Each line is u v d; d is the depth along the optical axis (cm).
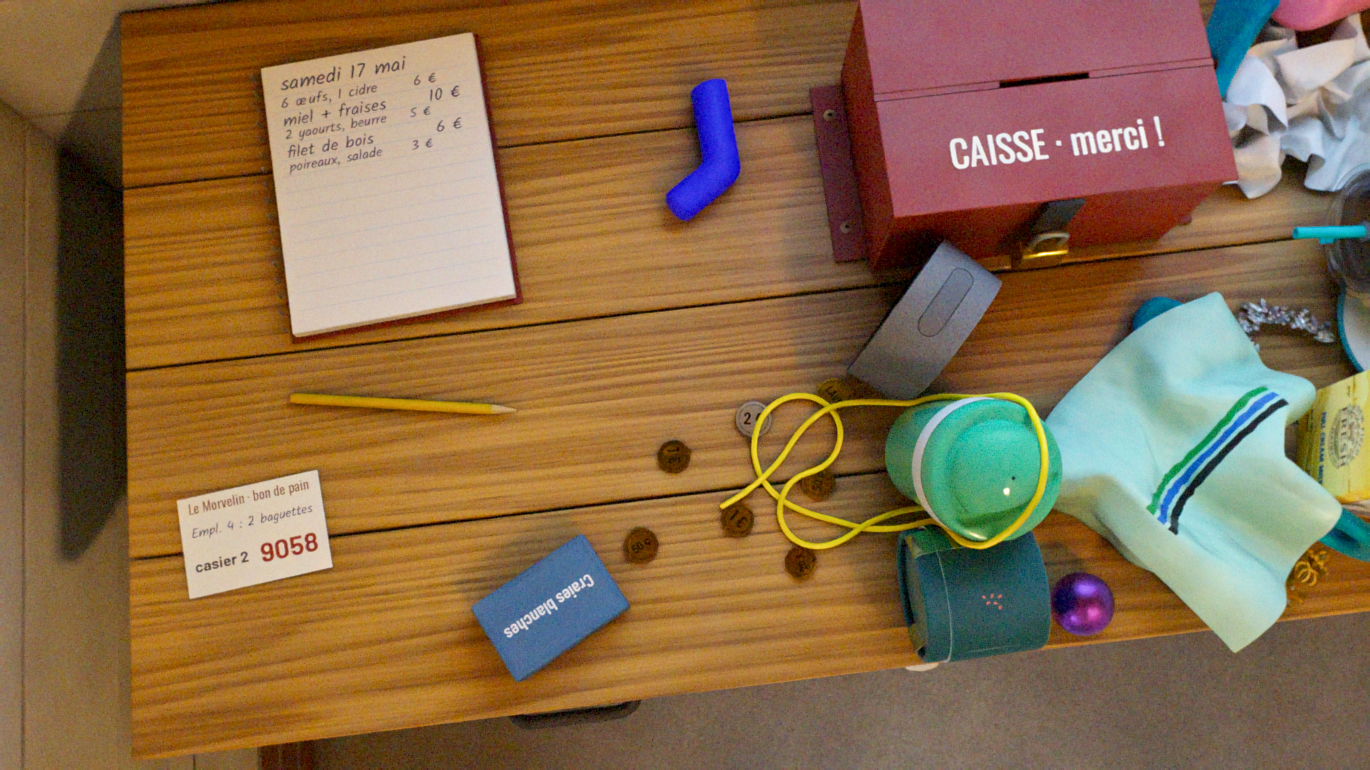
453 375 86.4
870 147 82.3
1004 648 75.9
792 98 91.0
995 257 88.3
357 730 81.2
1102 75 77.9
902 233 80.0
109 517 115.1
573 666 82.1
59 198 112.5
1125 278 87.9
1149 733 167.2
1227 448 79.9
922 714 167.7
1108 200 78.3
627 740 167.0
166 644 82.4
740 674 82.0
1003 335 87.0
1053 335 87.0
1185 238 88.6
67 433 109.0
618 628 82.6
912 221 77.8
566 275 88.0
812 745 166.9
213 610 82.9
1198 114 77.3
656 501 84.5
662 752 166.7
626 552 83.4
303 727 81.3
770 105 90.9
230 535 83.8
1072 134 76.9
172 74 91.5
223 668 82.1
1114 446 81.7
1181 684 168.6
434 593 83.1
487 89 90.9
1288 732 167.2
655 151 90.1
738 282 87.9
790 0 92.8
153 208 89.2
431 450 85.3
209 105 90.9
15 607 97.7
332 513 84.3
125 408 121.3
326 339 87.0
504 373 86.5
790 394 85.5
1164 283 87.9
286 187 88.1
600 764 166.4
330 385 86.3
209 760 131.6
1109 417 84.0
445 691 81.7
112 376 119.1
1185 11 78.8
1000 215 78.8
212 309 87.5
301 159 88.6
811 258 88.3
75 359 112.0
